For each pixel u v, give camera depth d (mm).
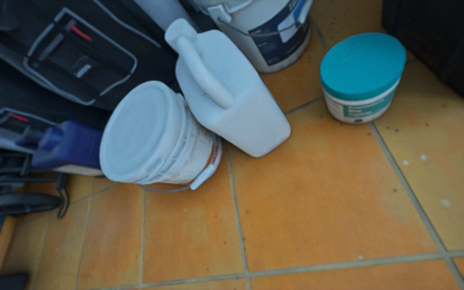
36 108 622
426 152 323
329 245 346
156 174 393
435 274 275
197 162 448
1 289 684
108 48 478
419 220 300
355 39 320
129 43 488
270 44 440
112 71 536
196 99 306
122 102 464
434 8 283
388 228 315
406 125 348
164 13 404
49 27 413
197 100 305
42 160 565
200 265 452
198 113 303
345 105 330
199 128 446
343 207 354
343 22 480
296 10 403
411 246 295
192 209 516
